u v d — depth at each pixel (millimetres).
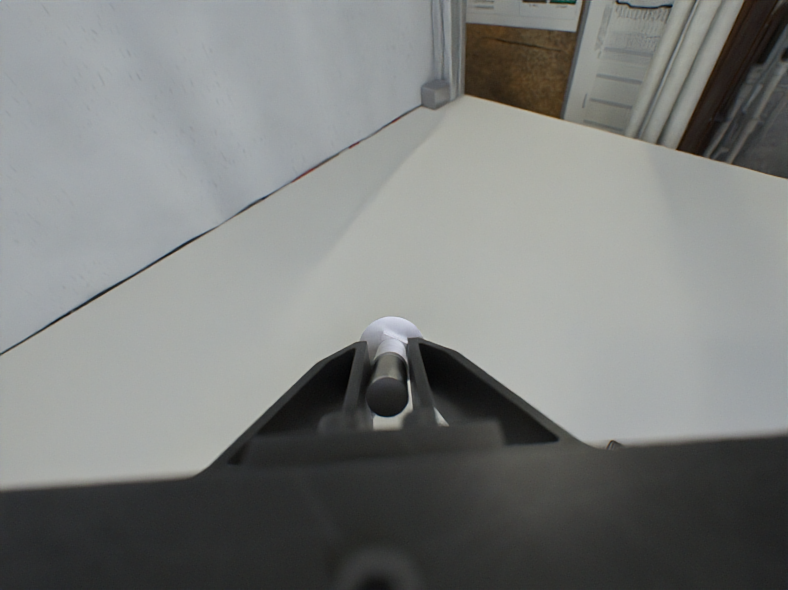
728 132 1759
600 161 511
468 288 400
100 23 353
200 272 478
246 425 334
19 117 351
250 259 481
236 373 372
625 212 441
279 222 524
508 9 884
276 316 412
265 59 474
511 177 516
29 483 328
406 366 99
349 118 607
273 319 410
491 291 393
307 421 82
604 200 459
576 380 319
